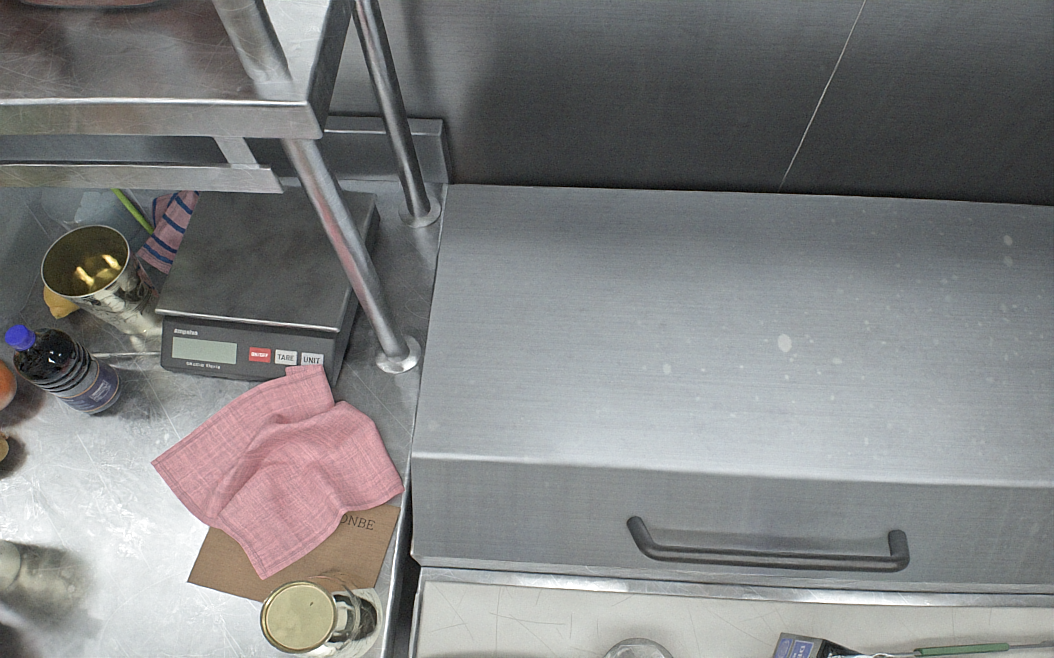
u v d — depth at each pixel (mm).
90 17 507
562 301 762
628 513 707
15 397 893
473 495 710
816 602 767
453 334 749
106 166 557
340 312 858
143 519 828
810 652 652
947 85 832
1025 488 672
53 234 992
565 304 760
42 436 871
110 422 877
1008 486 672
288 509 819
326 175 572
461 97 900
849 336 737
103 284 913
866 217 795
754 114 898
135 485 844
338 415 834
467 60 846
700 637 754
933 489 678
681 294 762
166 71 482
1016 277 760
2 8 515
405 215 984
